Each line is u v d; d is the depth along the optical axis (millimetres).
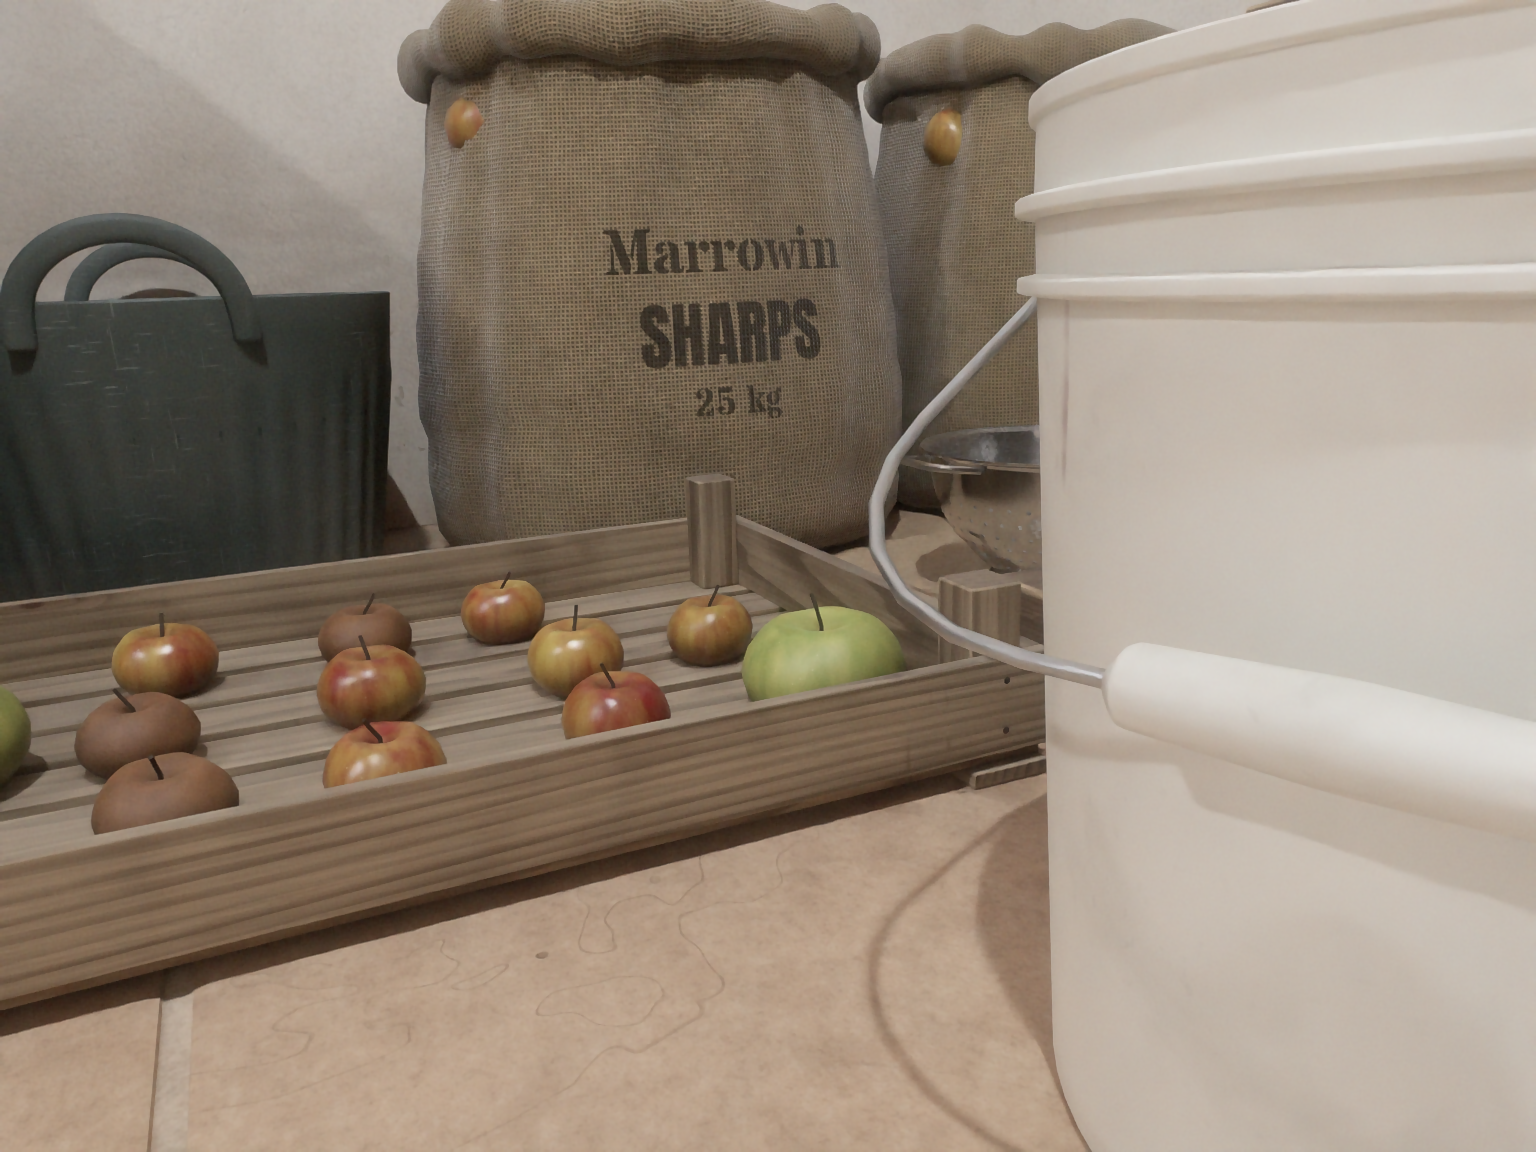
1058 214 275
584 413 909
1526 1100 219
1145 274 237
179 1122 360
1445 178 188
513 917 462
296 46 1078
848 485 1019
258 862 418
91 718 559
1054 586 307
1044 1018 390
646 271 895
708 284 914
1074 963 322
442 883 450
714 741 490
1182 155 225
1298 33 198
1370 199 196
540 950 439
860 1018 393
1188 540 242
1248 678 208
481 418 947
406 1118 353
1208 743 212
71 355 730
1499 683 202
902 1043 379
